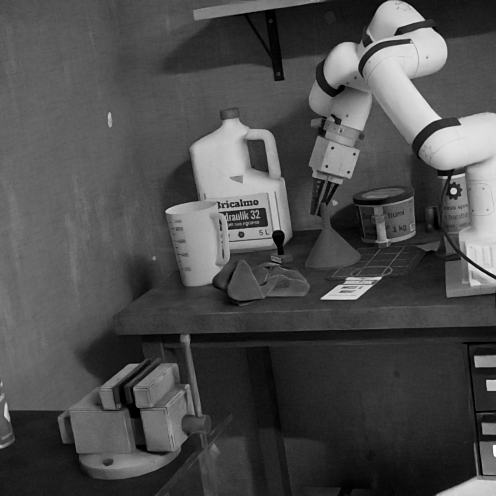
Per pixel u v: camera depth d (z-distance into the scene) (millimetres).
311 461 2704
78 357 2326
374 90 1869
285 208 2395
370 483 2661
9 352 2094
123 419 1405
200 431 1403
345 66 2032
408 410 2570
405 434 2590
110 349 2454
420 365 2527
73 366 2305
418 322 1850
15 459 1514
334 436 2661
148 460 1404
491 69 2283
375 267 2112
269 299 2018
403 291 1937
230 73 2496
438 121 1785
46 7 2282
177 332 2029
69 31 2363
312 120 2233
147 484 1370
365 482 2665
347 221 2493
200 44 2503
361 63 1879
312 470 2710
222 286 2053
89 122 2421
